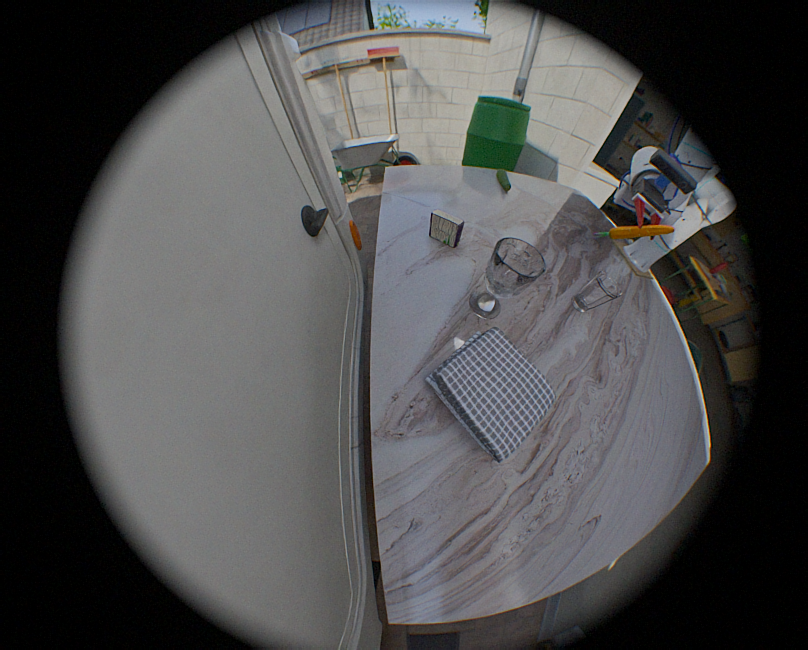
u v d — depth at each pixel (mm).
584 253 398
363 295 553
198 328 88
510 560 147
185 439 63
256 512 98
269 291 174
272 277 177
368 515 691
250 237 135
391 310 332
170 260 60
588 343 289
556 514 172
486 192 519
